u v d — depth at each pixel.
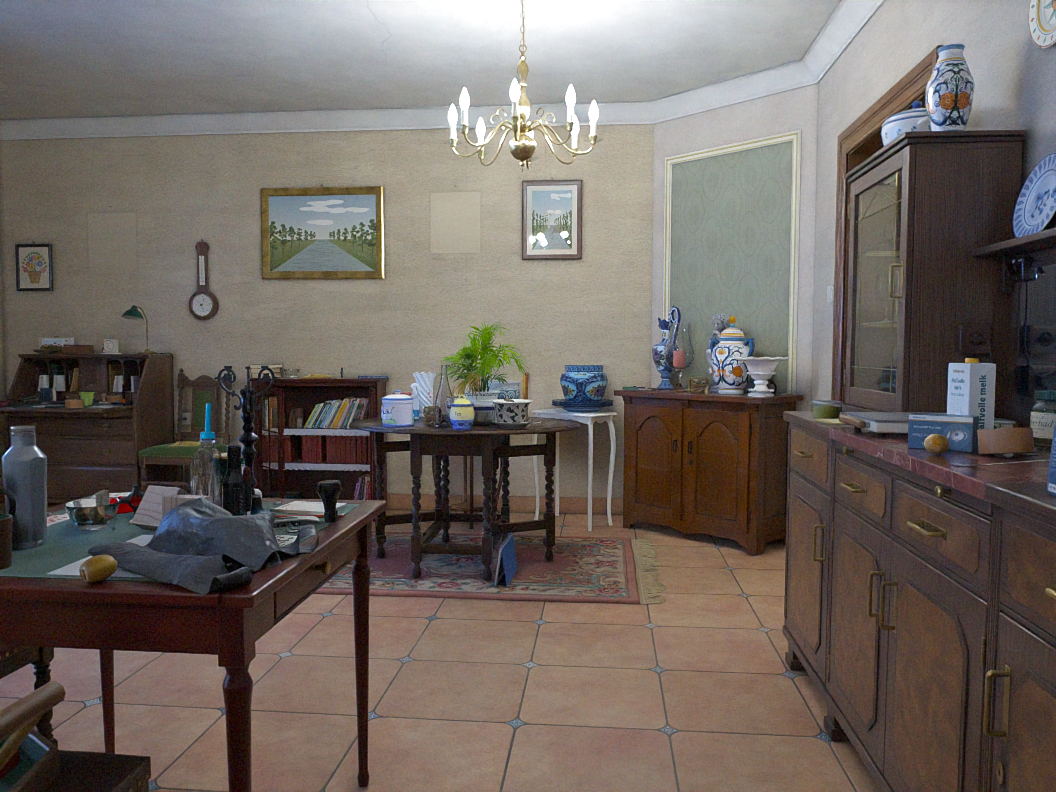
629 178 5.287
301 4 3.698
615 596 3.597
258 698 2.571
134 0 3.652
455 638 3.111
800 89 4.504
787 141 4.572
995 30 2.406
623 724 2.402
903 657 1.730
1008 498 1.262
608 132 5.282
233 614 1.314
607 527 5.045
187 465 5.700
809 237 4.502
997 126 2.392
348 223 5.476
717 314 4.796
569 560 4.197
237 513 1.757
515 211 5.371
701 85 4.830
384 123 5.387
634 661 2.887
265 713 2.466
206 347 5.633
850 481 2.123
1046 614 1.177
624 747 2.263
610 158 5.291
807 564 2.551
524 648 3.010
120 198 5.626
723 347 4.558
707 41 4.135
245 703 1.334
